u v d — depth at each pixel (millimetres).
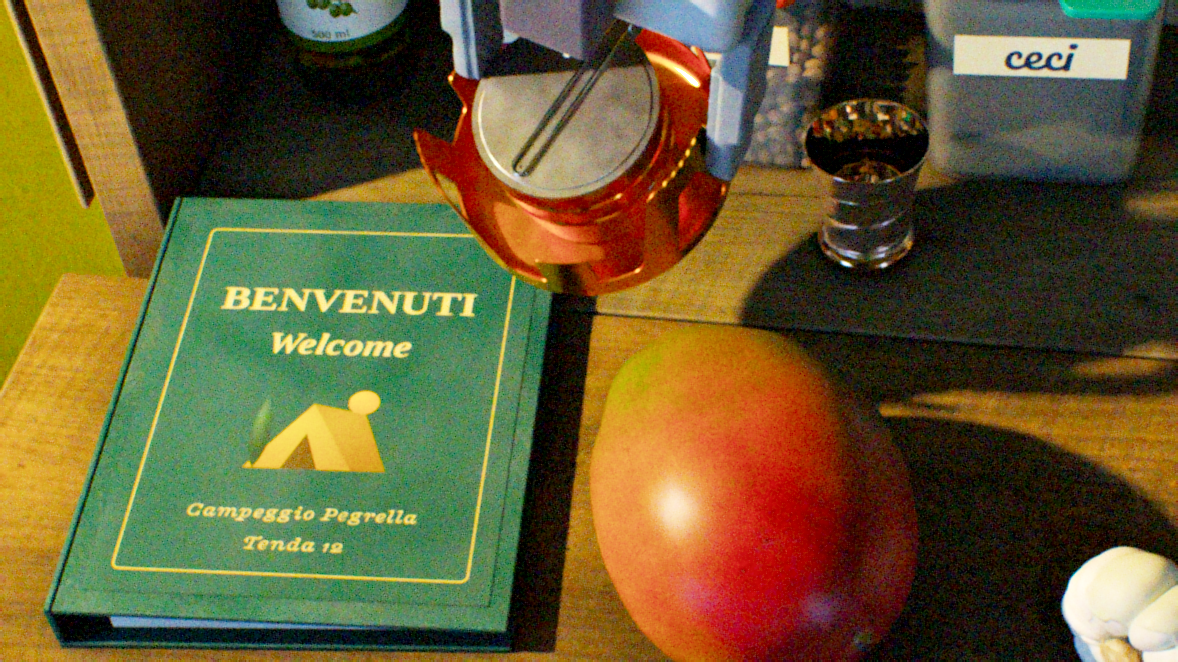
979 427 817
